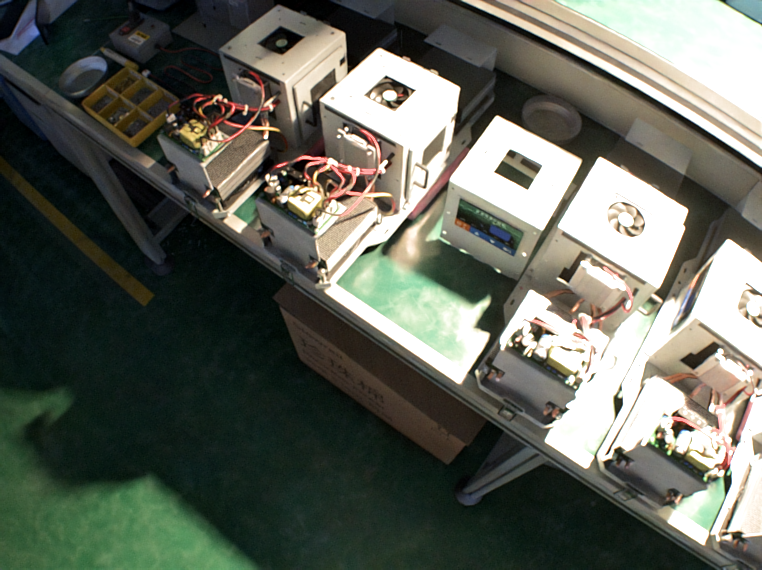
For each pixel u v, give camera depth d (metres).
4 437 1.510
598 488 0.751
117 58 1.068
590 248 0.673
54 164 1.973
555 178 0.749
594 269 0.676
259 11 1.016
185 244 1.806
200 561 1.380
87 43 1.119
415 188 0.849
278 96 0.825
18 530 1.386
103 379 1.602
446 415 1.169
